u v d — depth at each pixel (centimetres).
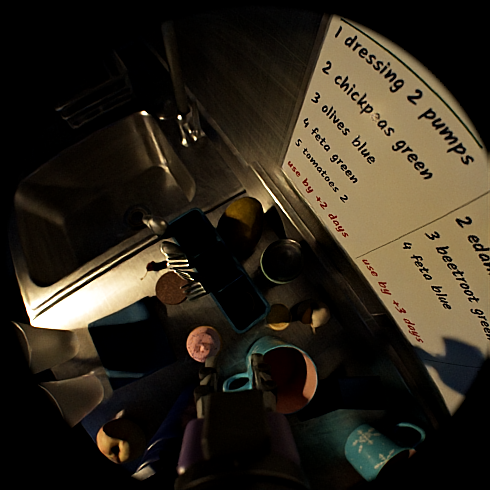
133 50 59.1
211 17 25.4
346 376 41.6
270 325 42.3
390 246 22.4
